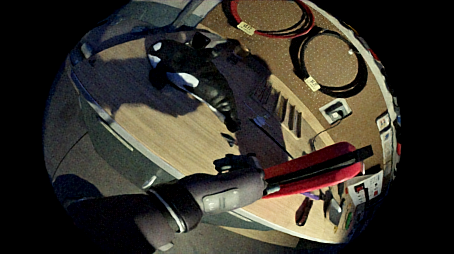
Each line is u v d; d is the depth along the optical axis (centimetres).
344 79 56.5
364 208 87.5
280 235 120.8
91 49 84.2
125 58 35.1
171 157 31.1
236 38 65.8
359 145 76.3
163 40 35.8
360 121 66.2
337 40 42.5
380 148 66.0
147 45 42.7
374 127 61.8
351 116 68.0
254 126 51.4
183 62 36.1
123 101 30.1
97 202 8.1
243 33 62.3
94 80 26.9
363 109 60.4
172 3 55.1
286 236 123.8
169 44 35.2
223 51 69.8
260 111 58.3
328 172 23.3
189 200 12.9
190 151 34.2
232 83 57.3
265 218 35.9
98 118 34.2
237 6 49.7
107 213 7.9
